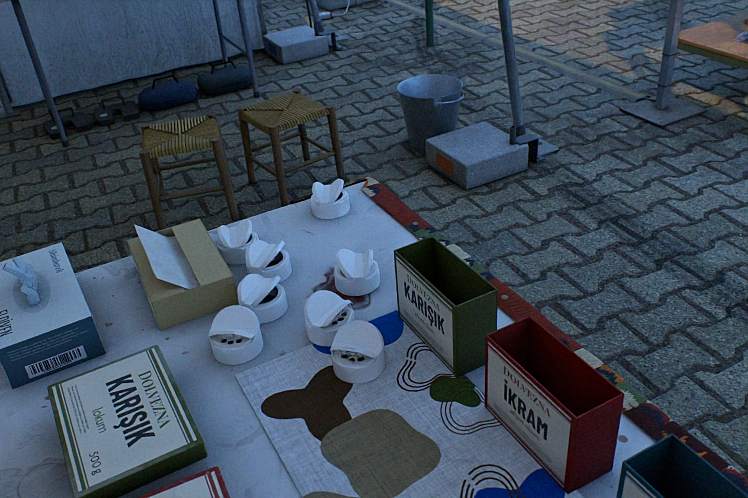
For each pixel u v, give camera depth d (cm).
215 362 92.7
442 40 433.7
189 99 376.2
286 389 87.3
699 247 233.5
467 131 295.5
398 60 409.3
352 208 123.3
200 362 92.9
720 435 168.9
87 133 354.6
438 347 88.7
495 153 276.7
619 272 225.3
